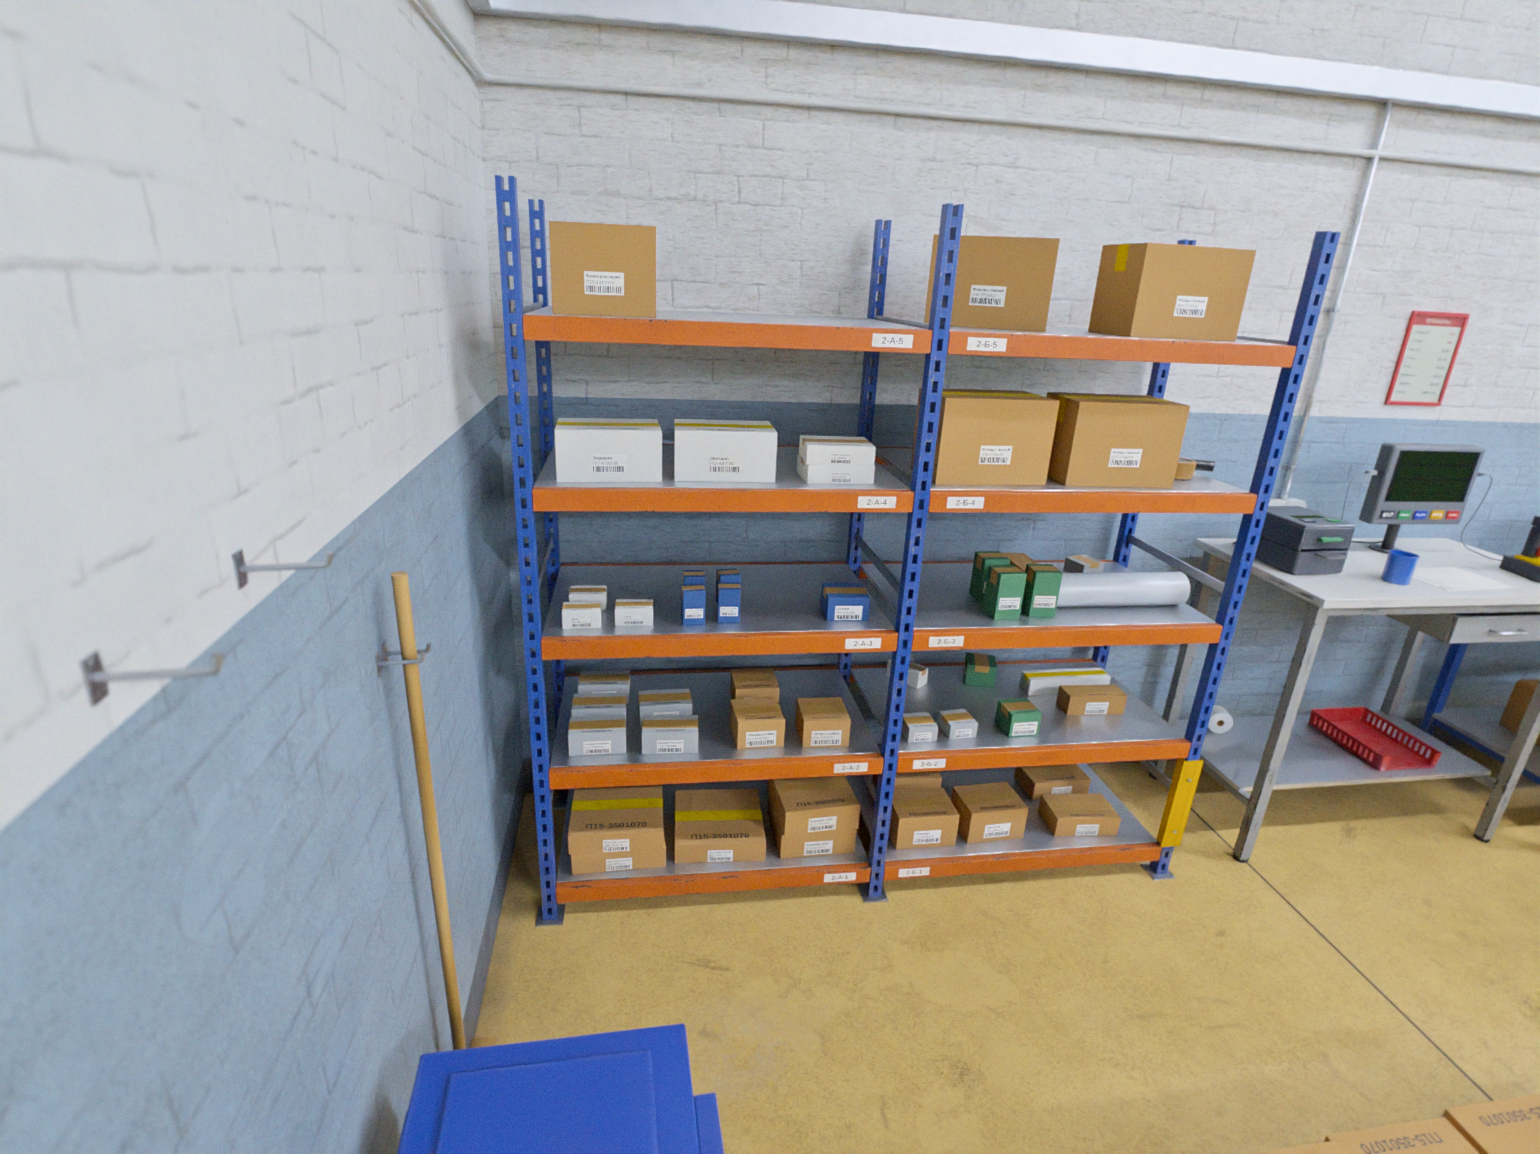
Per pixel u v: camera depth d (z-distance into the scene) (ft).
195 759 2.480
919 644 7.254
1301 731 10.220
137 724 2.191
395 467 4.590
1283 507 8.878
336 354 3.693
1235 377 9.075
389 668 4.443
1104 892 8.455
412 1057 4.761
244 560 2.796
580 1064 4.082
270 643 3.003
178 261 2.407
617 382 8.115
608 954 7.402
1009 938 7.796
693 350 8.112
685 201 7.614
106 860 2.051
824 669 9.350
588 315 6.065
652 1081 4.019
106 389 2.073
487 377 7.445
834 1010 6.933
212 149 2.601
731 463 6.706
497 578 7.884
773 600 7.793
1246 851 8.936
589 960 7.326
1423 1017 7.075
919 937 7.763
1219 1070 6.518
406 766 4.742
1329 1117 6.159
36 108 1.821
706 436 6.605
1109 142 7.976
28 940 1.778
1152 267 6.587
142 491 2.226
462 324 6.388
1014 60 7.498
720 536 8.856
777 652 7.073
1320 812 9.947
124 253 2.148
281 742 3.085
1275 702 10.853
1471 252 8.952
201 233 2.536
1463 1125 5.162
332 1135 3.511
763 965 7.363
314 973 3.358
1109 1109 6.169
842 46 7.341
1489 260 9.018
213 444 2.607
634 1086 3.983
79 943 1.943
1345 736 10.118
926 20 7.191
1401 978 7.489
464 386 6.448
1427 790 10.496
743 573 8.474
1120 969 7.483
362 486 4.034
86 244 1.995
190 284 2.473
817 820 8.063
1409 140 8.399
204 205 2.554
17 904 1.748
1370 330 9.111
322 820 3.474
